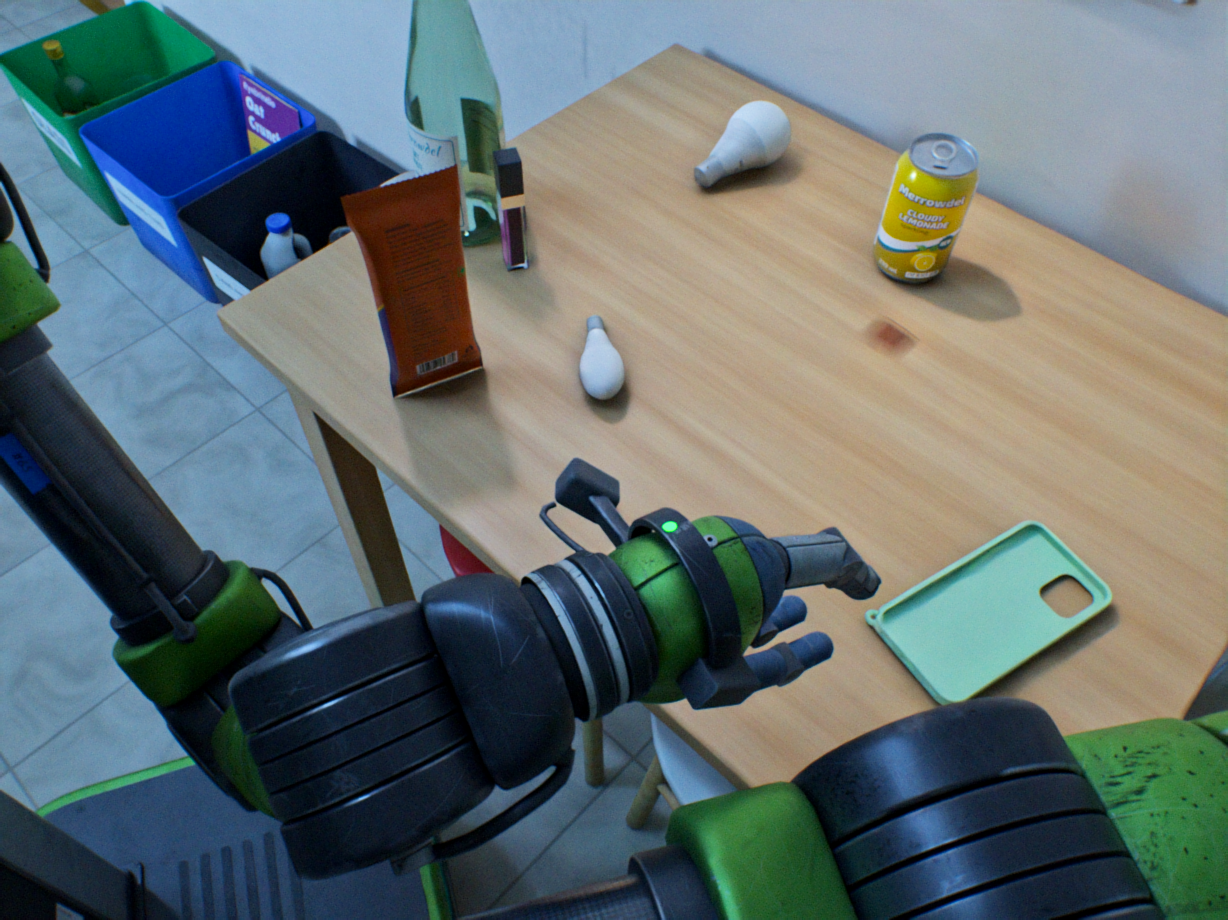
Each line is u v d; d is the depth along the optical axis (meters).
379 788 0.302
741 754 0.593
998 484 0.716
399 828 0.300
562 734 0.331
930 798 0.290
